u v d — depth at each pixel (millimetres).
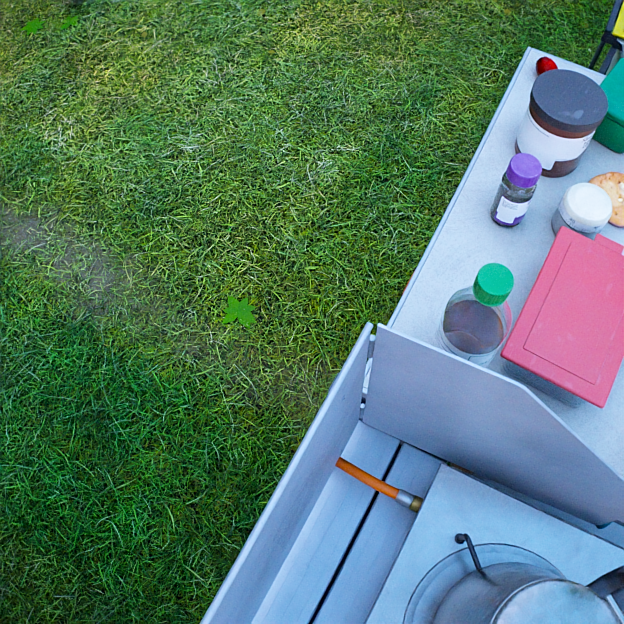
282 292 1643
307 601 670
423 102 1903
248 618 590
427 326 711
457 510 636
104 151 1883
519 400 478
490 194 793
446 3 2169
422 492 721
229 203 1782
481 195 793
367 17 2134
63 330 1589
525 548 615
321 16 2151
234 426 1480
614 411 655
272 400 1508
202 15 2180
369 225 1730
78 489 1397
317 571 685
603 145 827
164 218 1765
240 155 1859
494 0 2168
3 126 1971
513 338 636
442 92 1954
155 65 2058
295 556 693
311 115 1902
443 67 1996
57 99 2014
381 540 698
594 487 563
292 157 1846
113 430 1478
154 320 1618
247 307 1621
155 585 1317
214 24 2145
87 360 1572
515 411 499
